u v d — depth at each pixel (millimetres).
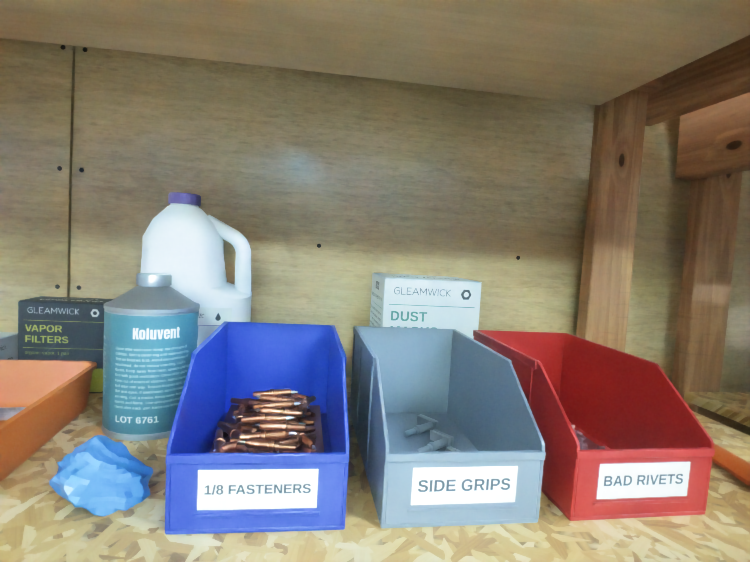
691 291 961
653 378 518
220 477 372
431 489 399
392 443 564
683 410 475
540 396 486
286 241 911
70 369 623
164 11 592
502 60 684
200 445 480
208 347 499
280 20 601
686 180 1033
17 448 443
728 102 849
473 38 620
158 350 537
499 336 684
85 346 679
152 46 705
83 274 859
